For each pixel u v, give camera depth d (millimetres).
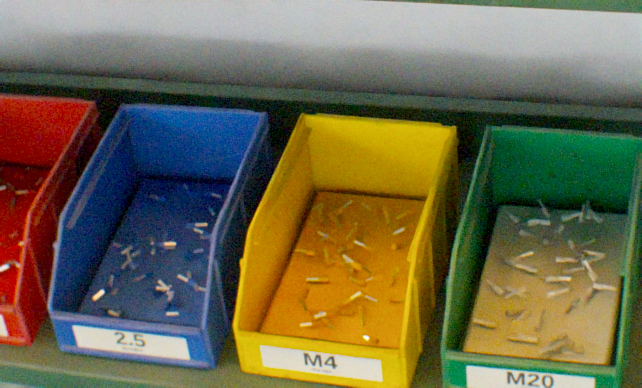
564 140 928
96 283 924
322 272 919
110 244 957
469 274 894
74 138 961
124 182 994
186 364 876
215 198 988
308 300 898
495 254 920
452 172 940
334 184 990
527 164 946
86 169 931
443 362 835
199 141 992
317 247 939
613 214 943
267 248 902
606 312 868
